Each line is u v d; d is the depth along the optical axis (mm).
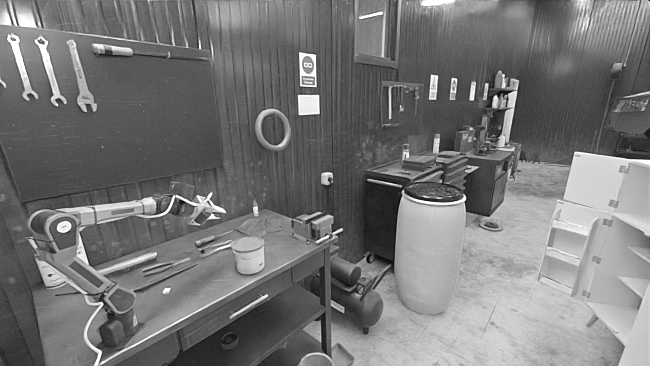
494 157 4003
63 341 839
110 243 1276
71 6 1045
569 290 2127
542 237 3427
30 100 1005
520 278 2642
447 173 3013
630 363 1398
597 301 2065
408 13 2767
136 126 1256
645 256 1791
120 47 1145
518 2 5746
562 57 6858
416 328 2074
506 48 5737
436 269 2038
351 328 2081
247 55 1599
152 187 1362
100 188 1211
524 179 5946
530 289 2488
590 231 1920
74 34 1056
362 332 2044
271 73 1740
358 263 2923
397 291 2343
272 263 1236
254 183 1801
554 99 7131
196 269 1194
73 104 1090
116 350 804
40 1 986
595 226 1947
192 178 1499
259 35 1631
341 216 2568
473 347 1908
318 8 1917
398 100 2875
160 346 914
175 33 1311
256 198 1834
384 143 2886
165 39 1286
